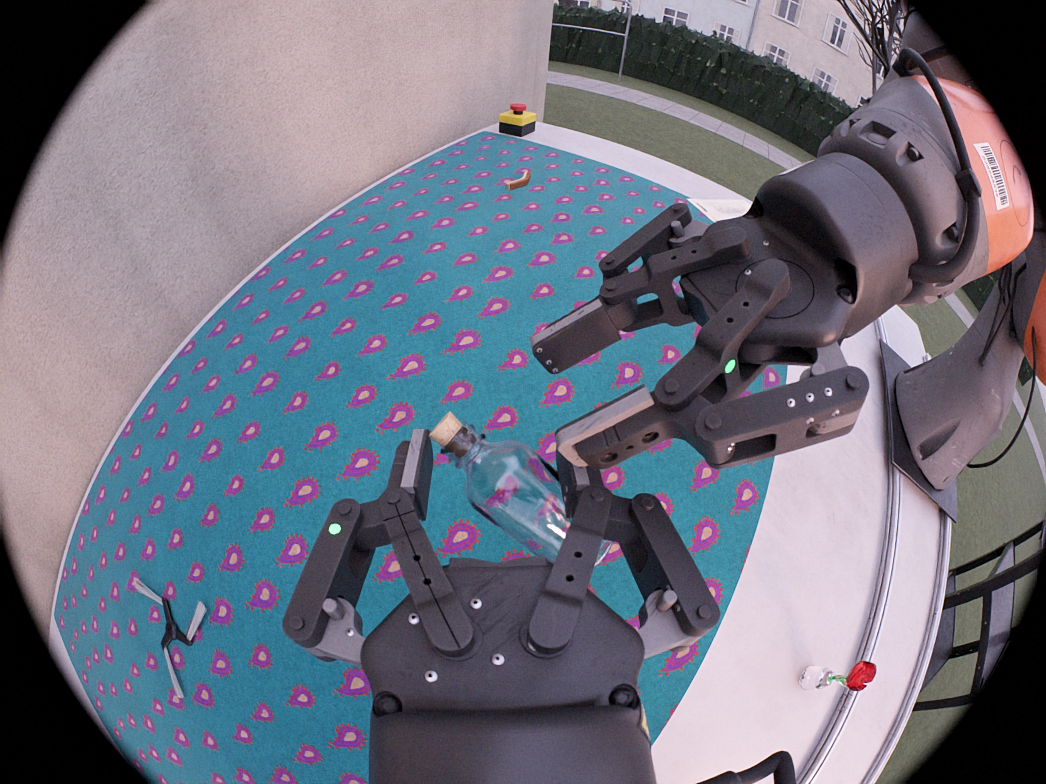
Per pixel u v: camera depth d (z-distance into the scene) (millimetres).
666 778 179
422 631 87
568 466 148
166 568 234
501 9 615
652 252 163
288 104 411
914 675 163
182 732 118
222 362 382
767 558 300
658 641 91
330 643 83
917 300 93
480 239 516
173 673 161
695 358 114
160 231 329
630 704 71
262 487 307
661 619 97
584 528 120
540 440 358
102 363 299
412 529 116
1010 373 154
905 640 208
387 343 408
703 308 130
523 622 92
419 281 464
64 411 222
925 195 59
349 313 431
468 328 425
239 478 308
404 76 582
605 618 93
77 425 257
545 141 756
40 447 161
